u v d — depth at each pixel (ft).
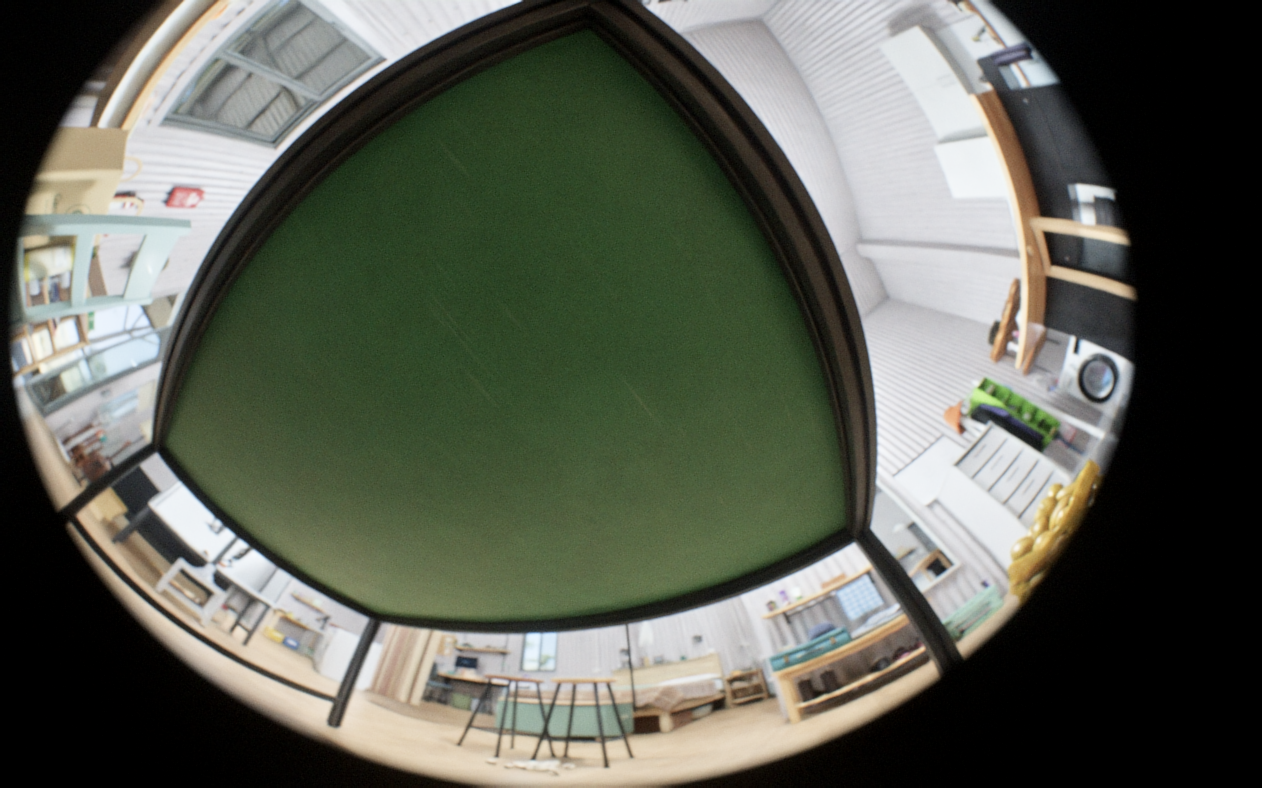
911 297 8.984
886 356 8.102
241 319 1.084
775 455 1.246
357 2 1.874
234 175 3.752
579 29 0.737
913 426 5.289
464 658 7.999
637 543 1.440
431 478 1.299
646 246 0.991
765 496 1.337
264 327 1.093
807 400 1.157
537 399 1.153
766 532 1.457
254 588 3.664
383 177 0.923
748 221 0.957
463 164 0.917
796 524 1.452
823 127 7.938
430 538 1.476
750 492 1.321
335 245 0.992
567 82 0.828
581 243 0.992
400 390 1.157
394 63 0.656
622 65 0.801
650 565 1.534
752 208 0.908
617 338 1.081
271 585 4.128
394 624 2.187
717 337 1.076
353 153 0.880
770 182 0.770
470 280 1.029
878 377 7.647
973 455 2.518
